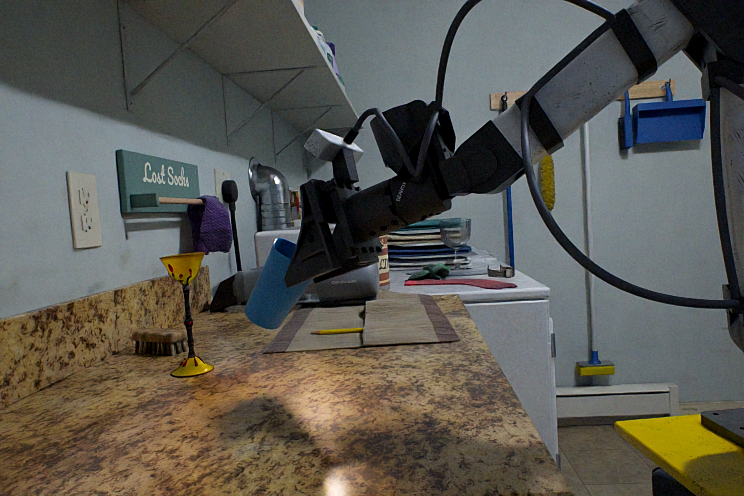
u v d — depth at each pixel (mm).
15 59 719
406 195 586
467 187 550
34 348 694
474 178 546
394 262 1845
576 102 522
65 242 801
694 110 2568
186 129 1270
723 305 459
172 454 479
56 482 440
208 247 1166
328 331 918
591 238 2619
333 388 634
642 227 2670
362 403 577
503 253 2722
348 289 1172
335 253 608
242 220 1653
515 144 537
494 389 595
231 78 1596
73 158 832
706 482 470
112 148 944
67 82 828
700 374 2701
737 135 477
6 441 534
